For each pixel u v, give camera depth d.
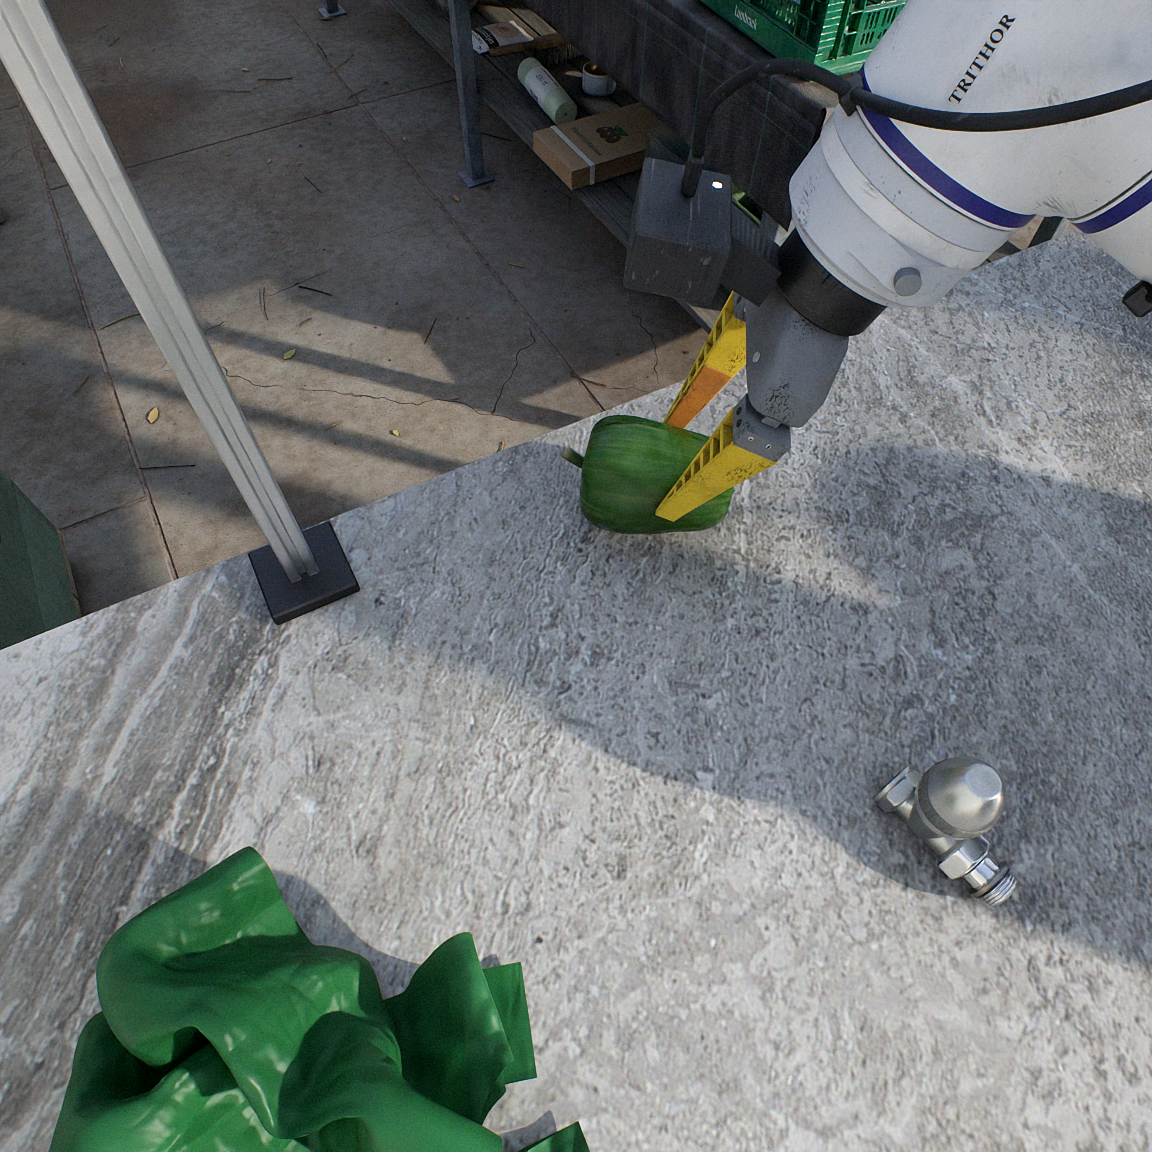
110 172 0.292
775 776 0.476
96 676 0.504
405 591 0.541
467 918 0.431
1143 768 0.481
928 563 0.560
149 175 2.228
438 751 0.481
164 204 2.153
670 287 0.380
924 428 0.628
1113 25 0.254
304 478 1.644
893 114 0.295
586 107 1.973
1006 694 0.506
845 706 0.501
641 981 0.416
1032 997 0.413
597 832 0.457
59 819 0.455
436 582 0.545
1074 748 0.487
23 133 2.347
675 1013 0.408
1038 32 0.263
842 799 0.469
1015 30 0.266
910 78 0.297
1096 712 0.500
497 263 2.028
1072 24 0.257
